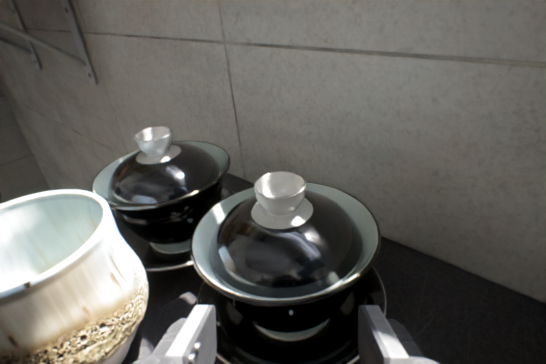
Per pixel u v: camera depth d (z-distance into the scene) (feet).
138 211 0.739
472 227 0.774
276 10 0.873
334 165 0.968
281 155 1.098
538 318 0.694
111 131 1.992
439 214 0.815
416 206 0.847
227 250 0.571
